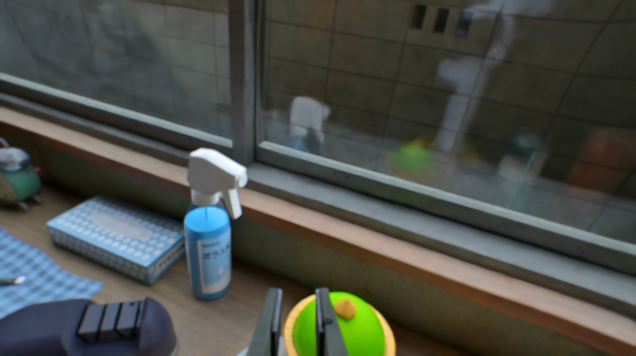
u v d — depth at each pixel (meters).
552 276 0.434
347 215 0.517
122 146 0.653
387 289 0.557
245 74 0.506
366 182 0.544
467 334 0.533
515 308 0.421
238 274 0.618
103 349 0.405
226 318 0.539
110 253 0.578
